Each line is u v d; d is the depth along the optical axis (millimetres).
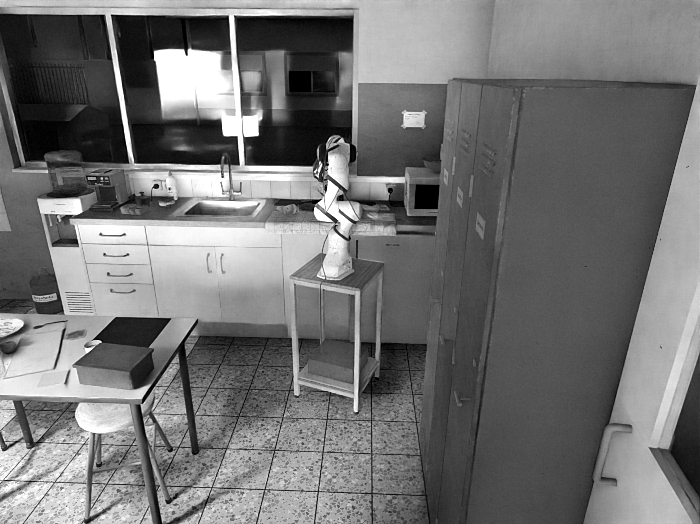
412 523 2097
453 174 1628
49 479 2305
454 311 1547
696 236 884
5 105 3568
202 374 3100
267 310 3379
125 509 2152
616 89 967
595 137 1003
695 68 1194
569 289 1132
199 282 3318
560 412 1262
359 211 2524
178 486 2271
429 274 3188
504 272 1122
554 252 1099
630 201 1049
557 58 2070
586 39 1798
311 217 3207
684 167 938
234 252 3225
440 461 1780
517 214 1069
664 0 1327
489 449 1315
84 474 2334
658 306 1004
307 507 2169
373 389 2970
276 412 2764
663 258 996
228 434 2595
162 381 3028
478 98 1293
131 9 3305
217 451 2480
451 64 3287
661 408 974
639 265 1103
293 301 2642
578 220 1069
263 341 3480
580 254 1099
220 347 3401
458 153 1560
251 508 2161
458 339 1492
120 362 1759
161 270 3295
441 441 1767
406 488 2272
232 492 2242
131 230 3194
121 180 3370
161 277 3314
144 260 3272
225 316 3409
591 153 1015
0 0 3247
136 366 1749
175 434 2592
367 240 3116
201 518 2112
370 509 2162
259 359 3265
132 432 2604
